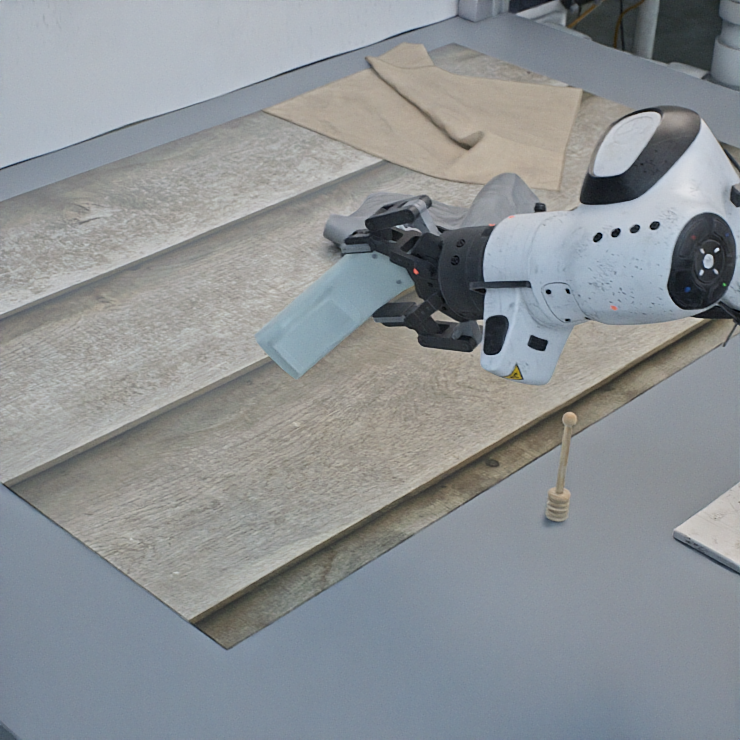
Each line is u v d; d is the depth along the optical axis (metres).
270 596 1.353
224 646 1.299
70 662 1.281
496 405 1.612
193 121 2.182
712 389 1.657
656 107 1.221
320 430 1.564
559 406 1.615
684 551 1.429
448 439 1.558
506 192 1.915
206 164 2.062
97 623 1.321
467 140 2.111
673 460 1.547
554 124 2.207
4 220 1.911
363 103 2.245
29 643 1.297
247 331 1.716
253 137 2.137
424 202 1.304
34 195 1.970
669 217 1.143
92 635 1.308
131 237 1.886
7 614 1.326
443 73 2.333
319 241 1.895
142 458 1.514
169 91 2.192
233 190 2.001
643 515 1.472
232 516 1.444
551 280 1.201
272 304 1.766
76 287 1.782
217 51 2.224
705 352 1.713
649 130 1.200
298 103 2.236
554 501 1.450
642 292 1.148
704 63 4.938
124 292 1.777
